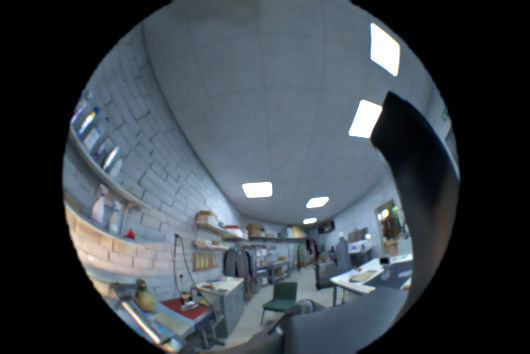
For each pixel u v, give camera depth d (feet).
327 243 20.950
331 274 7.262
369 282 1.635
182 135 4.355
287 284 5.041
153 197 2.732
